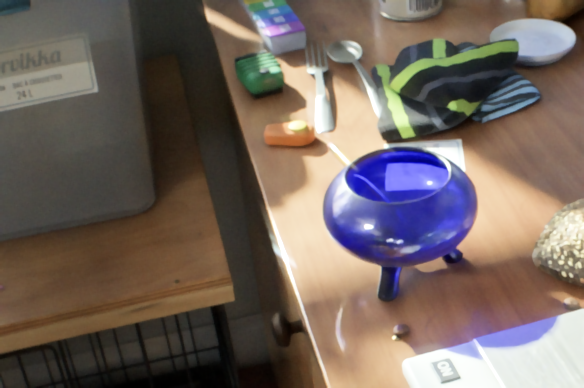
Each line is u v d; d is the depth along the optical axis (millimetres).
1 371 1994
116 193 1385
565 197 1079
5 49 1221
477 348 880
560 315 946
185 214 1410
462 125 1183
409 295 968
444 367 867
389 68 1246
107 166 1358
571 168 1118
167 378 2088
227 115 1872
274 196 1086
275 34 1303
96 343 2037
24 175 1329
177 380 2096
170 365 2105
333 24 1378
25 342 1269
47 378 2025
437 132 1173
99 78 1470
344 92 1242
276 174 1116
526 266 997
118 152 1352
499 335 889
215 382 2079
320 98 1211
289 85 1258
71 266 1330
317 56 1312
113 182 1375
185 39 1768
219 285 1319
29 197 1350
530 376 853
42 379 2023
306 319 944
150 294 1293
